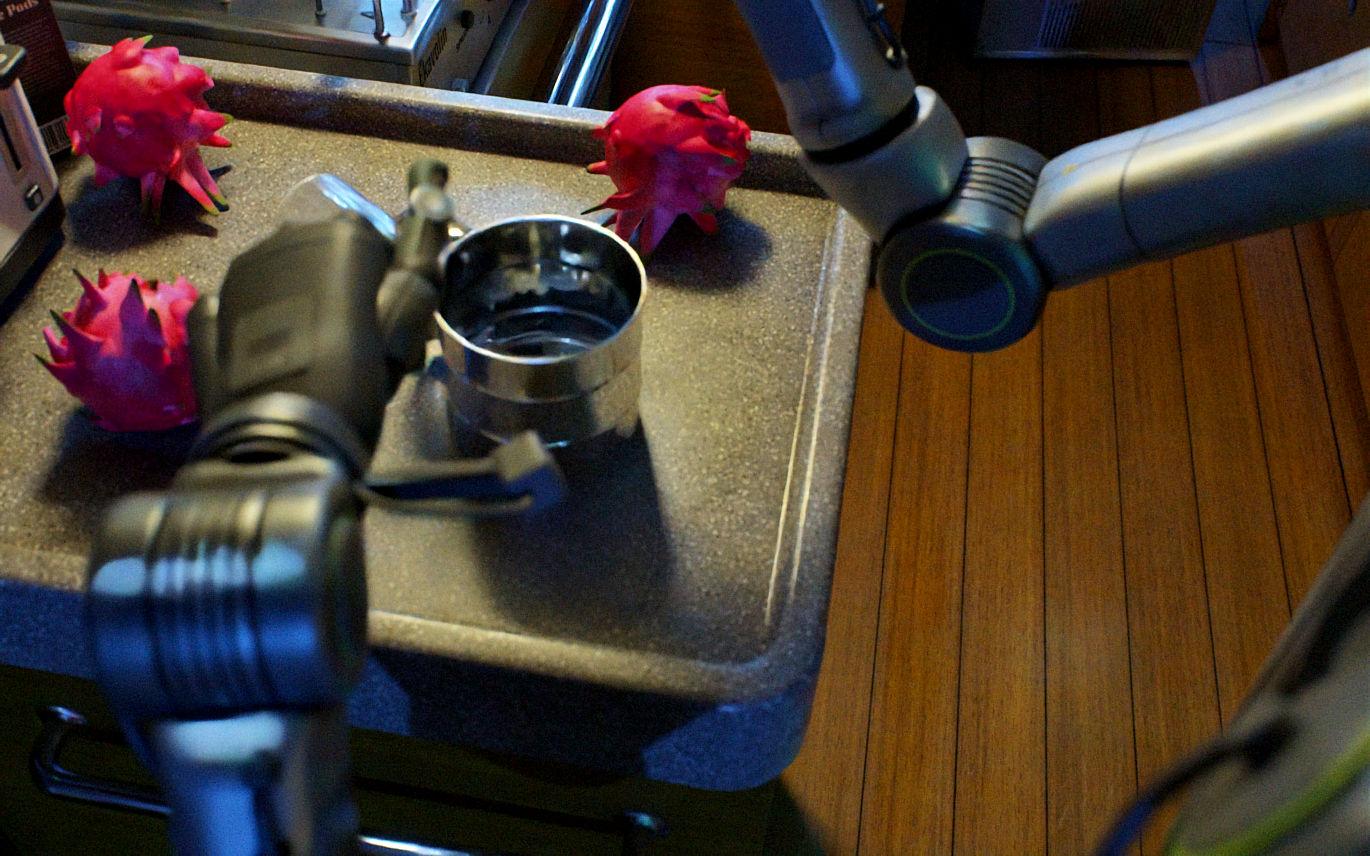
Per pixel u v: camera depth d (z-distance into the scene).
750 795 0.809
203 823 0.413
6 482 0.832
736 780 0.770
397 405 0.886
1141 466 2.087
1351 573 0.321
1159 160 0.720
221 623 0.398
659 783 0.818
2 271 0.910
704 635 0.774
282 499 0.417
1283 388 2.211
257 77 1.079
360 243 0.551
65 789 0.860
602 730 0.750
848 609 1.891
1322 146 0.662
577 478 0.841
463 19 1.238
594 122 1.053
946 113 0.783
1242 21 2.971
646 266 0.986
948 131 0.781
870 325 2.281
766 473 0.857
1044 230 0.757
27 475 0.837
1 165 0.888
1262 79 2.820
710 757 0.751
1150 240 0.734
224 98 1.091
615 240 0.825
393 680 0.750
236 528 0.407
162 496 0.426
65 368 0.808
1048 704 1.799
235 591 0.398
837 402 0.859
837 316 0.913
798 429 0.882
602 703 0.727
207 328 0.553
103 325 0.802
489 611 0.780
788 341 0.938
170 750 0.414
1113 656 1.853
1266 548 1.987
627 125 0.953
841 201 0.806
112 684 0.403
